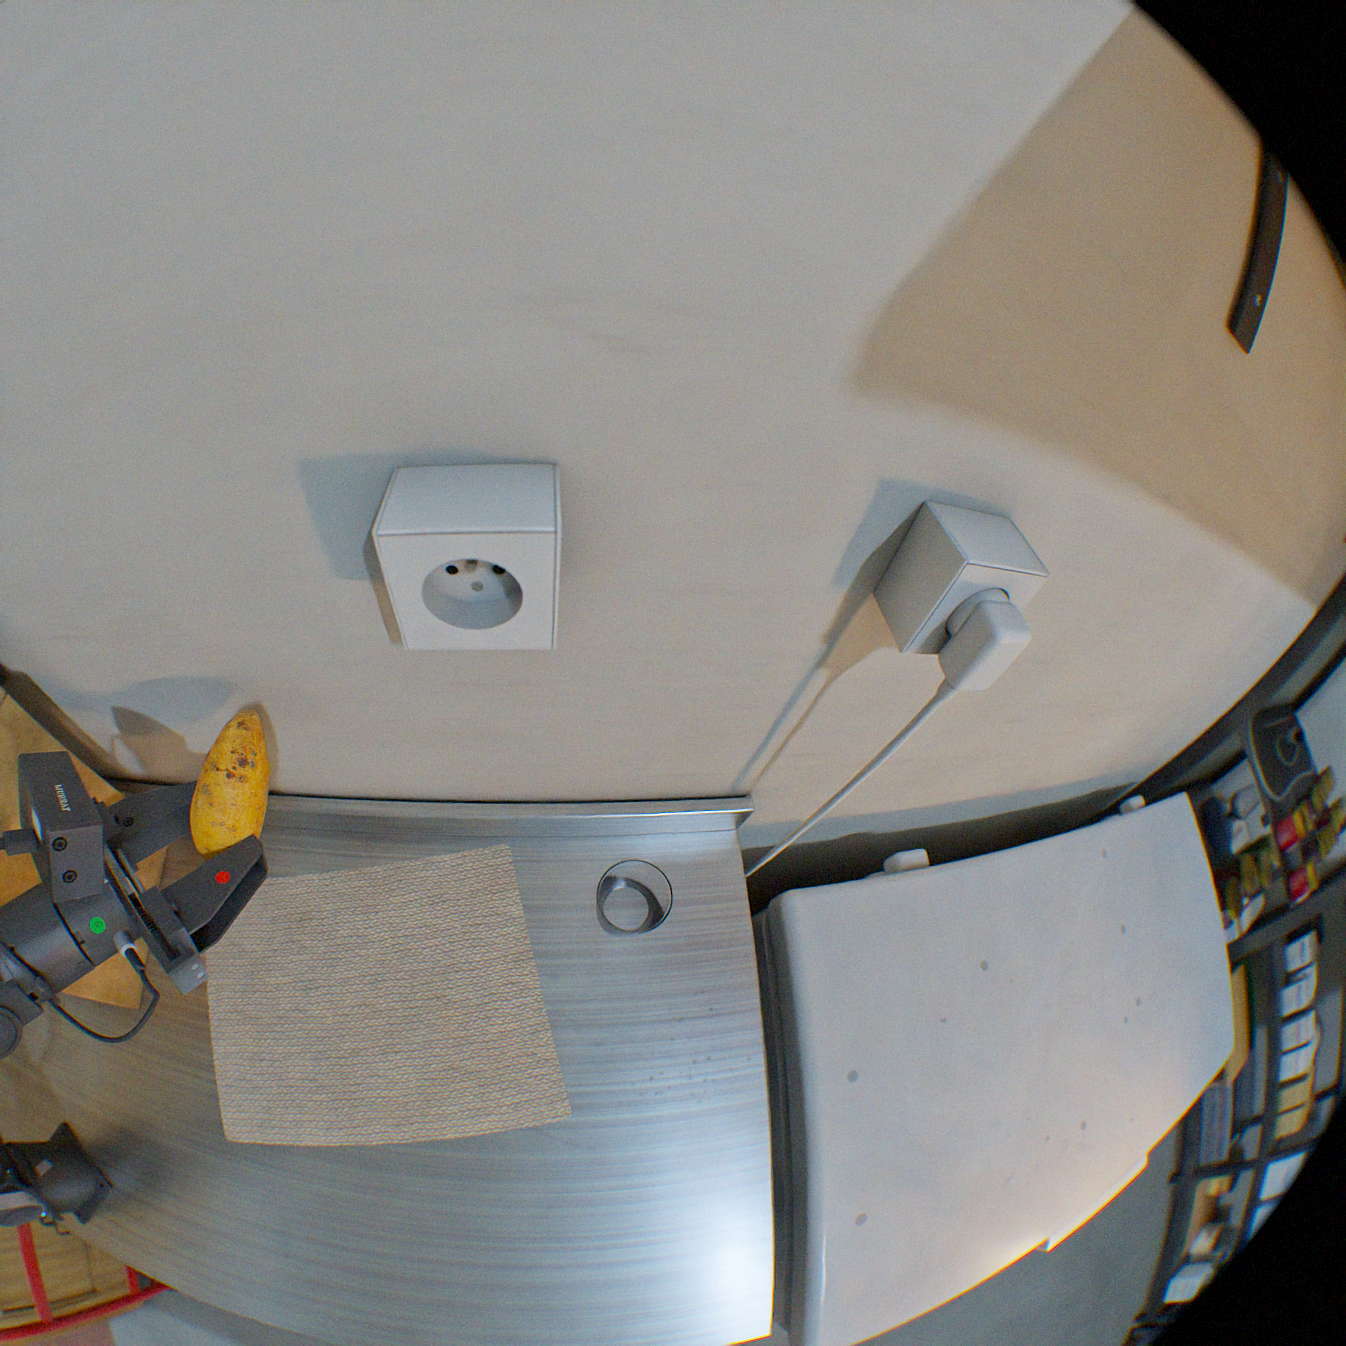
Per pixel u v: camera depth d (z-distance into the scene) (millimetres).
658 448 199
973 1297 449
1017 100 55
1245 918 639
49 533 200
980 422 173
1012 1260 182
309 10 54
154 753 403
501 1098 355
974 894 461
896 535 230
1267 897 639
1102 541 216
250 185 102
